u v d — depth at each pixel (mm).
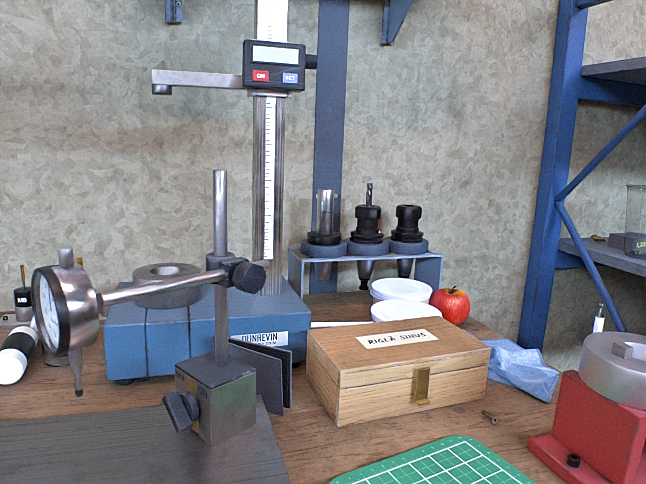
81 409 520
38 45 735
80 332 282
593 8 1029
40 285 305
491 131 1018
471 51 963
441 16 927
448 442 485
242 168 877
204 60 816
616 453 404
